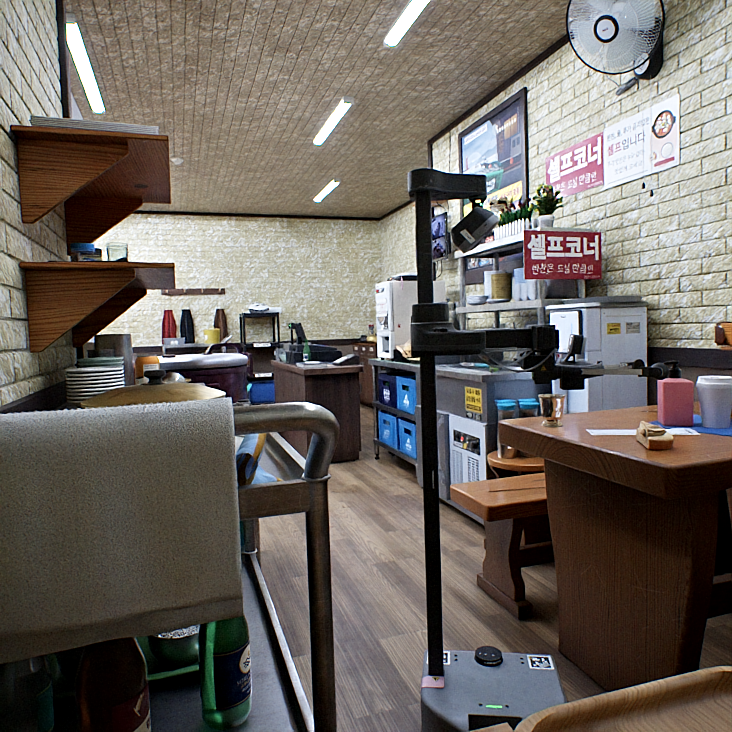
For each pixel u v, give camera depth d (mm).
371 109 4078
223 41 3060
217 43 3079
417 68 3456
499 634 1931
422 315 1289
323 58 3289
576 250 2835
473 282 4178
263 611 1044
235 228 7484
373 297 8117
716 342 2128
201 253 7362
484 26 2995
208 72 3417
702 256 2389
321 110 4066
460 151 4270
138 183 1744
